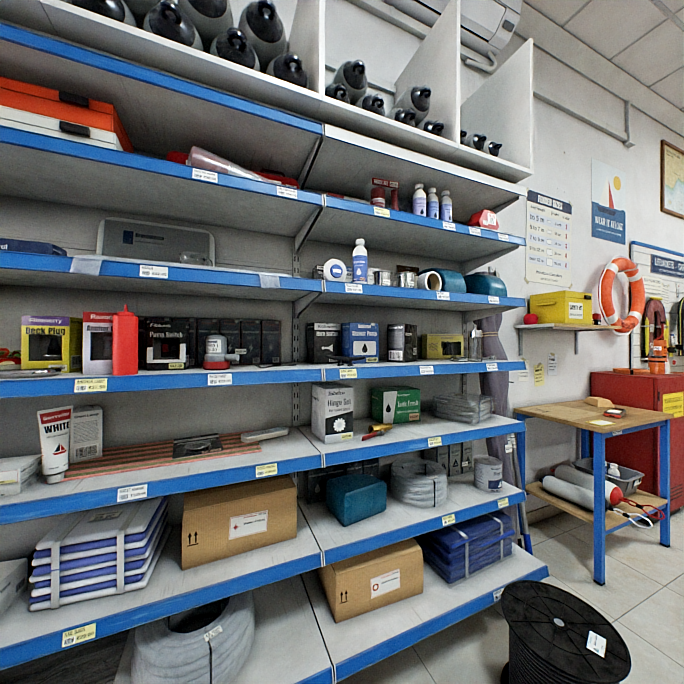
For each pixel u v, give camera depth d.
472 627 1.243
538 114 1.998
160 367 0.889
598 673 0.813
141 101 0.825
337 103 0.918
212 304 1.141
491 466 1.306
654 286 2.565
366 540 1.006
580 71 2.170
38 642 0.667
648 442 1.920
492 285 1.352
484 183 1.223
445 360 1.400
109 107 0.780
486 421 1.343
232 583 0.832
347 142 0.973
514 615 0.984
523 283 1.935
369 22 1.475
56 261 0.680
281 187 0.890
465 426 1.263
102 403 1.003
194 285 0.906
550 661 0.841
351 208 0.979
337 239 1.285
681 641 1.187
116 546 0.787
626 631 1.228
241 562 0.900
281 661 0.866
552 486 1.753
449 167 1.147
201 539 0.887
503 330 1.859
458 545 1.140
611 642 0.897
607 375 2.123
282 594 1.094
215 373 0.815
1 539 0.903
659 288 2.601
